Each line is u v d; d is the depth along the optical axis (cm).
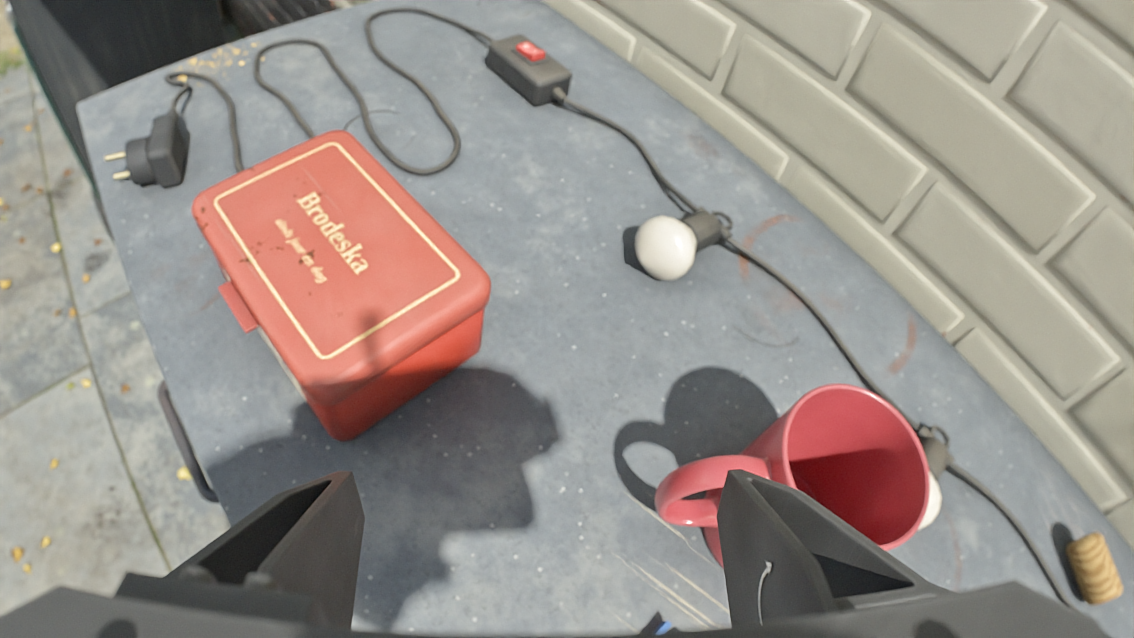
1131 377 31.6
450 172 43.9
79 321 118.9
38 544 90.6
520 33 57.0
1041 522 34.7
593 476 32.5
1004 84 31.6
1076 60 27.0
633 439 34.1
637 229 43.6
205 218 29.5
